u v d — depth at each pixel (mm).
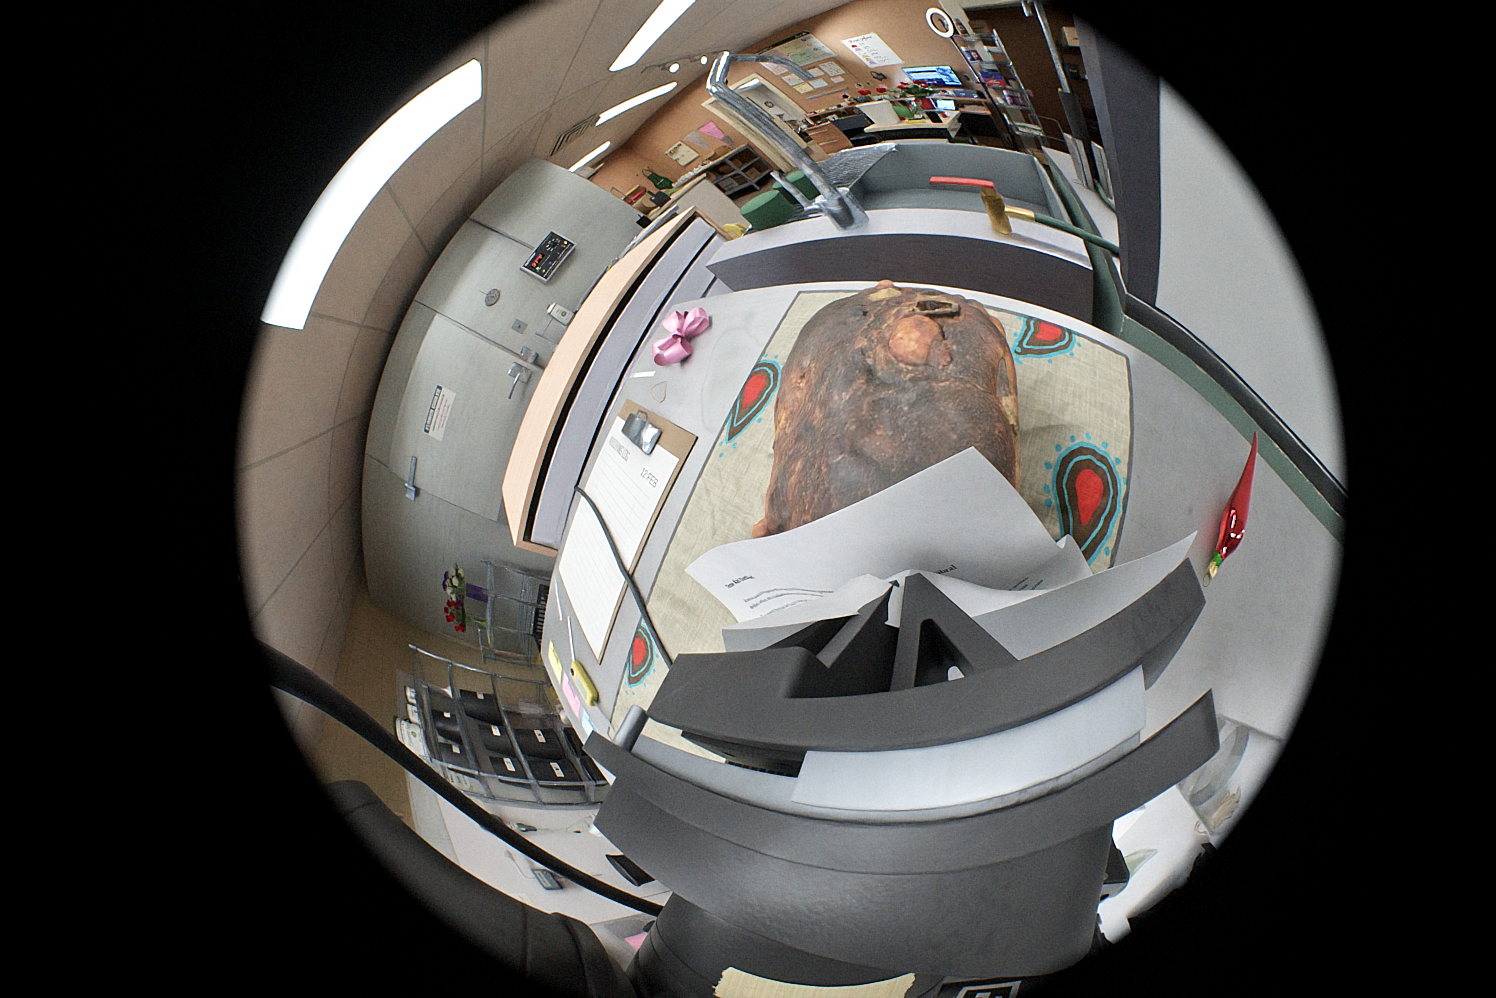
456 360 969
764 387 302
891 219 290
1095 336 140
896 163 502
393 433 640
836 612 68
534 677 1810
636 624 314
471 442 1264
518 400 1474
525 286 1219
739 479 285
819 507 130
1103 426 134
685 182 3137
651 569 321
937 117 561
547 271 1251
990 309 199
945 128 638
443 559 1217
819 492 130
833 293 294
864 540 96
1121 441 123
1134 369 115
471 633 1433
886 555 100
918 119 683
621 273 816
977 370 107
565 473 688
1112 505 122
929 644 67
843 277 415
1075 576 127
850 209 286
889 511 81
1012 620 96
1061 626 84
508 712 1192
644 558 332
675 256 757
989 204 172
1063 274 177
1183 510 74
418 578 965
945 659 73
